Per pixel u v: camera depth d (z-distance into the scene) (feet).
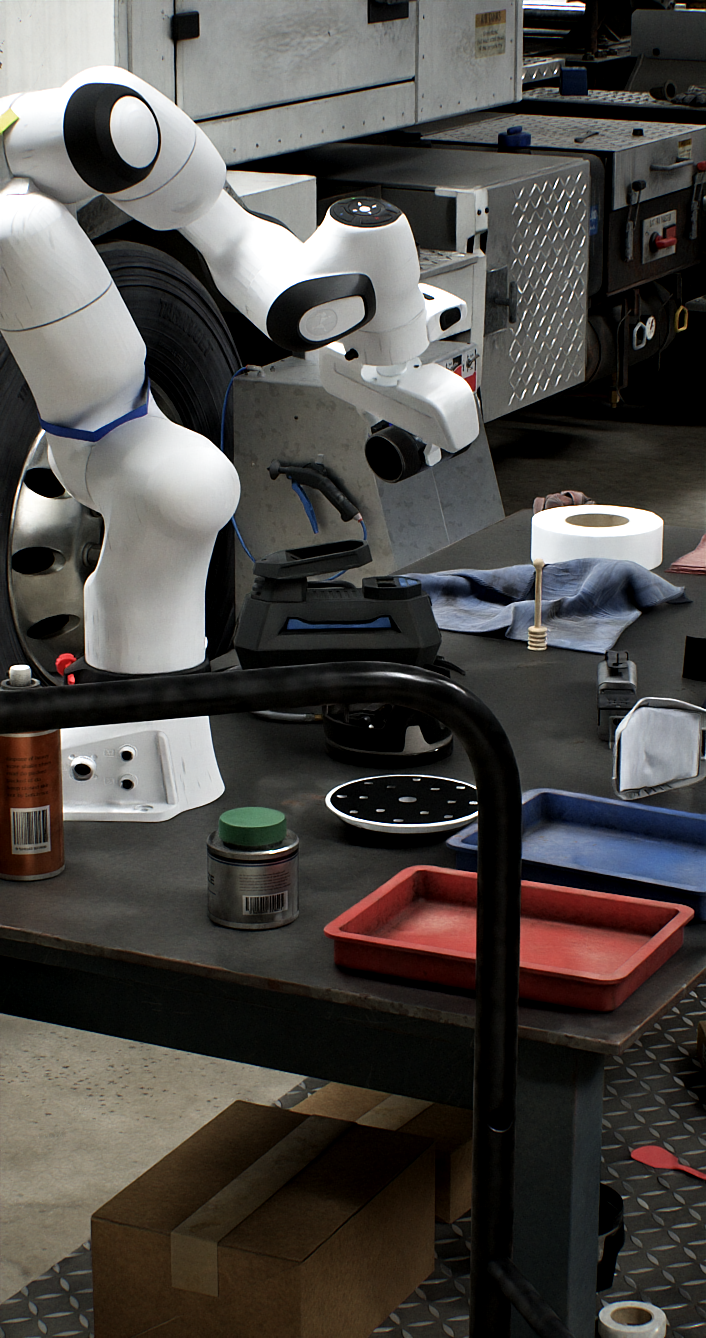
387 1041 9.026
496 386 21.263
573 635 11.601
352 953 8.411
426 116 21.038
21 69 17.828
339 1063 9.123
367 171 21.376
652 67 27.420
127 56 17.619
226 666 11.222
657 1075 12.053
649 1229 10.793
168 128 9.497
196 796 9.723
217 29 18.421
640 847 9.346
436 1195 10.825
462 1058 8.926
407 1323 10.145
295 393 16.708
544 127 24.836
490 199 20.740
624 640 11.556
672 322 25.394
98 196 16.363
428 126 24.821
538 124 25.037
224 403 16.987
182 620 9.571
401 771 10.077
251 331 18.895
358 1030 9.060
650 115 25.360
